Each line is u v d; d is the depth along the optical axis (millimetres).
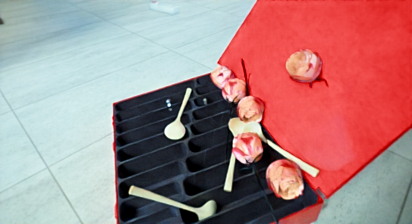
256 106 455
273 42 519
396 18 333
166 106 634
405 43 316
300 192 349
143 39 1152
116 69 912
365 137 324
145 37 1173
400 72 312
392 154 577
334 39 402
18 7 1591
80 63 951
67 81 842
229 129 481
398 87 309
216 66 934
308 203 394
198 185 449
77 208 465
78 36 1181
